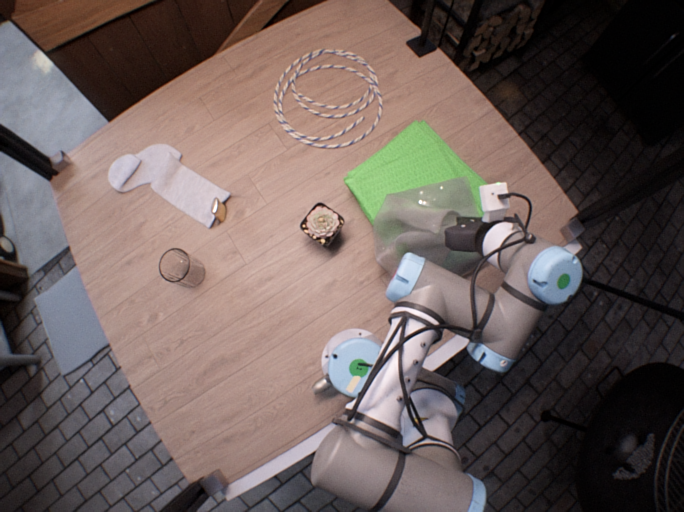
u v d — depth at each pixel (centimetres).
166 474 141.9
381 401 36.6
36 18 69.3
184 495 57.3
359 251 80.1
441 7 144.6
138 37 91.4
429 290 41.7
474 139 86.8
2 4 65.7
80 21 75.4
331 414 72.2
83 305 158.4
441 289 42.0
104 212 81.5
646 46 146.1
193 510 56.2
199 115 87.6
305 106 87.3
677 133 187.4
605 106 189.2
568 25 204.4
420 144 81.7
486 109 88.9
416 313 40.5
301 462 145.4
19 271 155.6
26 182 173.4
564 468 144.1
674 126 155.5
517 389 153.1
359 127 87.0
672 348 156.5
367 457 33.1
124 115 87.9
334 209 82.1
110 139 86.2
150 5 83.4
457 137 86.8
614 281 164.8
